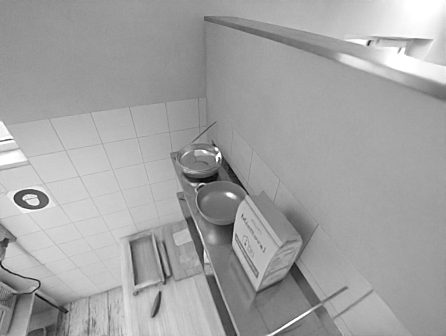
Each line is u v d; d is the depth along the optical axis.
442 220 0.311
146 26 0.941
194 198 1.025
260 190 0.890
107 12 0.854
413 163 0.335
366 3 1.271
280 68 0.593
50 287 1.839
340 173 0.484
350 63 0.389
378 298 0.452
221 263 0.783
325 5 1.186
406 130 0.333
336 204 0.516
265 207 0.610
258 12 1.082
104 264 1.925
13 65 0.836
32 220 1.339
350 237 0.495
